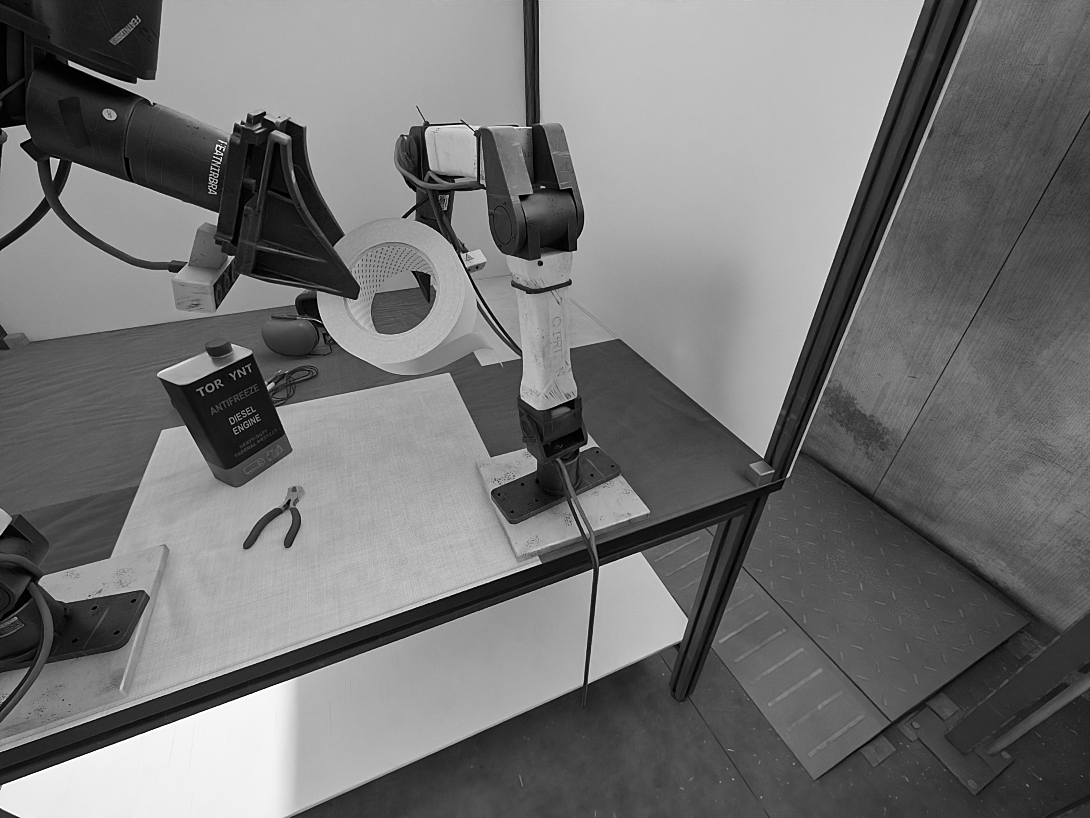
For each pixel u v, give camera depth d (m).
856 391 1.713
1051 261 1.168
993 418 1.358
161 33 0.962
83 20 0.272
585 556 0.655
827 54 0.548
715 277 0.801
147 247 1.140
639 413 0.901
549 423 0.629
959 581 1.441
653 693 1.220
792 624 1.330
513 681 1.021
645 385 0.982
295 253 0.355
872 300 1.581
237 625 0.555
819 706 1.170
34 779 0.881
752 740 1.134
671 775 1.078
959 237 1.324
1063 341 1.185
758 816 1.018
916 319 1.475
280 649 0.532
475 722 0.956
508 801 1.040
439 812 1.025
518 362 1.062
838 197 0.574
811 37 0.561
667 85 0.803
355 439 0.839
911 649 1.271
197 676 0.508
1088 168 1.076
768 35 0.611
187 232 1.154
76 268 1.110
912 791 1.052
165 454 0.807
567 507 0.685
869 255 0.545
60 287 1.118
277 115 1.100
